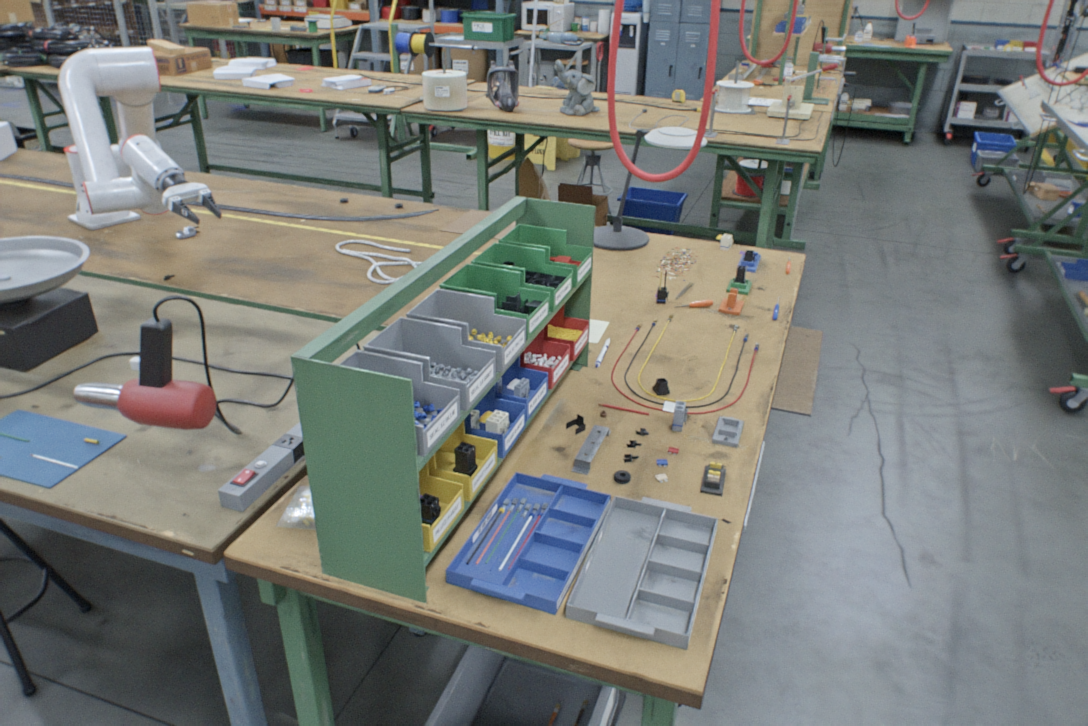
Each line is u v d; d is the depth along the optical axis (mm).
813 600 2391
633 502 1323
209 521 1290
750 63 6114
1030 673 2171
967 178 6674
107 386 1327
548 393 1529
